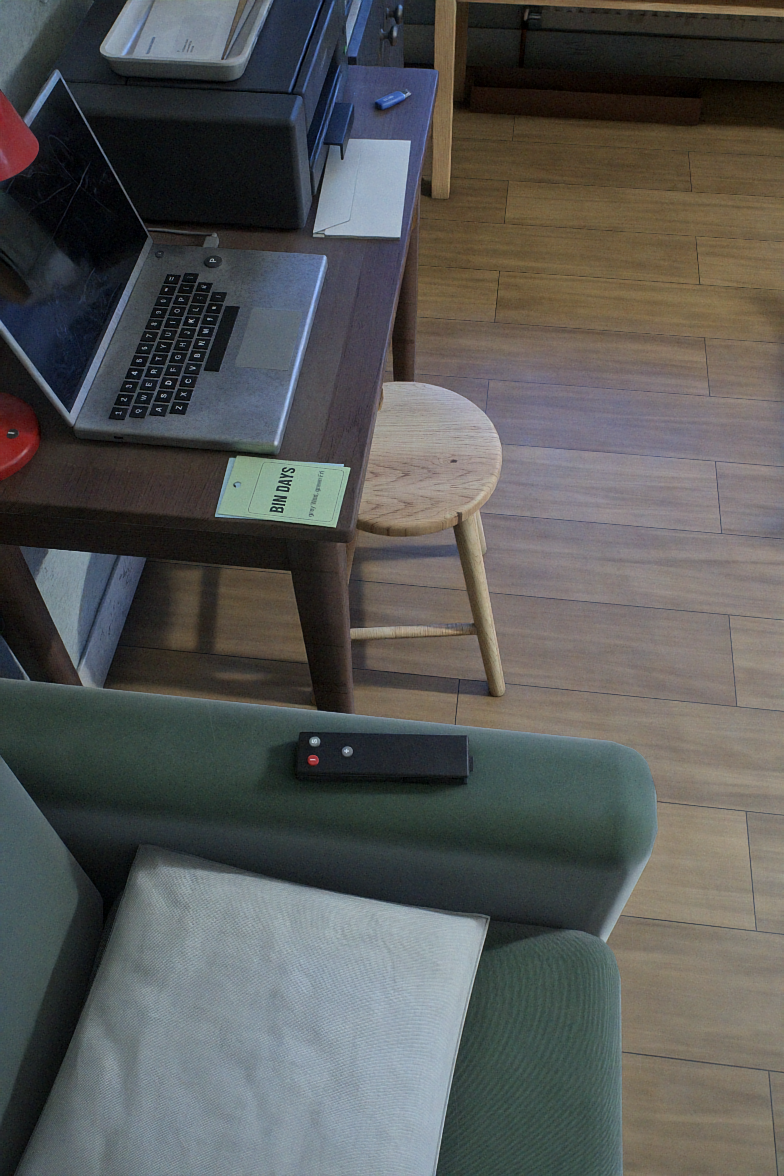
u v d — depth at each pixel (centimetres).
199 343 113.0
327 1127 87.0
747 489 201.3
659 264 244.0
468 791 99.2
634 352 225.5
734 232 251.3
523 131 279.4
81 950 108.9
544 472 204.4
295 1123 87.1
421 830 98.9
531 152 273.2
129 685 175.8
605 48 291.9
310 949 95.9
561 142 275.9
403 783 99.8
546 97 279.2
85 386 108.1
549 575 189.1
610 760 101.3
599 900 105.7
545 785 99.5
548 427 211.9
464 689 174.8
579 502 199.6
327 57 132.0
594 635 181.1
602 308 234.5
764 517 197.0
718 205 258.1
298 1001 92.4
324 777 99.1
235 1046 90.6
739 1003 144.0
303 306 116.9
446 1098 93.8
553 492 201.2
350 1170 85.9
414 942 98.0
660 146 274.4
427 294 238.0
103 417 106.4
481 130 279.8
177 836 105.2
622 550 192.5
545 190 262.6
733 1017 142.9
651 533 194.9
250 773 100.7
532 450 208.1
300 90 120.2
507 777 100.0
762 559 190.9
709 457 206.5
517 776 100.1
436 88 149.6
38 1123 92.9
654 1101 136.7
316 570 109.5
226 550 111.3
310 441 106.7
